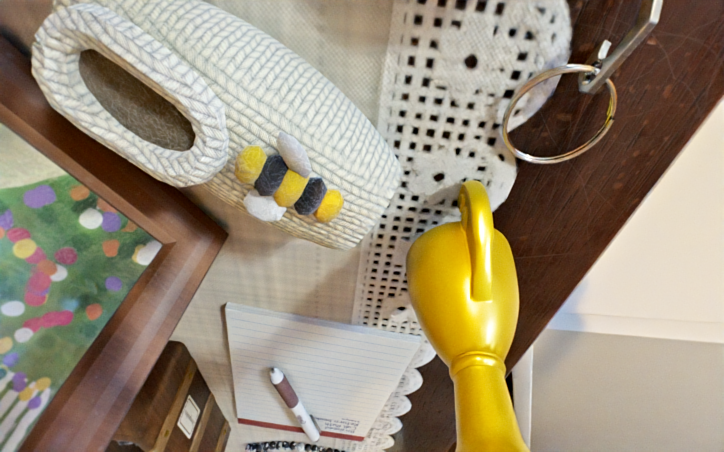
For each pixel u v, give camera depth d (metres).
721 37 0.108
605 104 0.124
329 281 0.196
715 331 0.233
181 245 0.153
